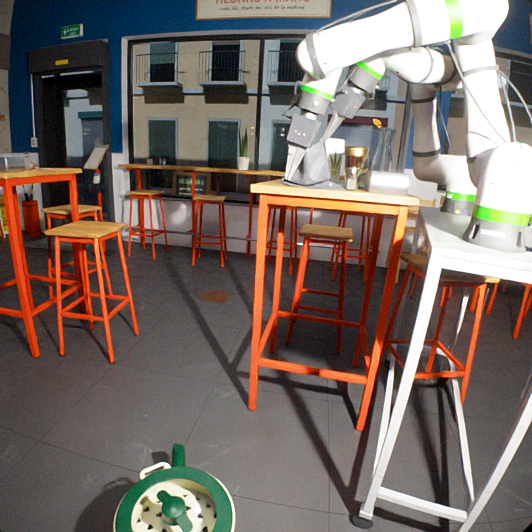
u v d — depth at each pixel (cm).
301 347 206.8
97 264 163.5
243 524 98.4
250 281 316.1
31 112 409.9
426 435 138.5
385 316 123.1
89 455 118.5
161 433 133.7
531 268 61.3
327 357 197.5
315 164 115.4
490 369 189.1
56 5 360.7
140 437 130.4
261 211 122.4
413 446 132.5
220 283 306.4
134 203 422.2
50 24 369.6
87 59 356.4
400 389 80.2
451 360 152.3
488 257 64.6
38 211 440.2
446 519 99.0
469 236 77.0
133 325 206.7
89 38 368.2
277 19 330.2
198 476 83.8
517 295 317.9
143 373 171.9
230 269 347.7
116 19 356.4
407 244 376.8
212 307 255.5
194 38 361.7
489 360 198.9
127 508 72.6
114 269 326.6
